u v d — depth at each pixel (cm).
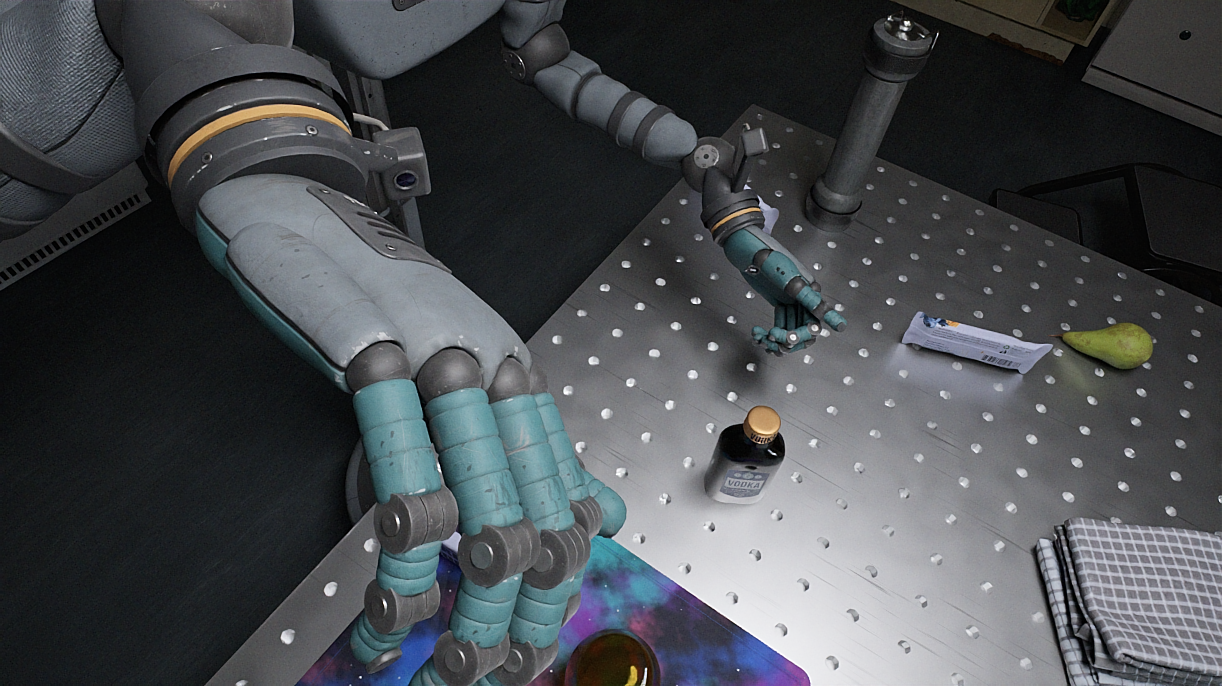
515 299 193.6
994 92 276.8
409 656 62.3
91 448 157.5
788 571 69.9
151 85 20.8
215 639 135.8
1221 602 64.1
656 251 95.4
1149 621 63.0
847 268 96.3
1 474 152.1
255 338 179.2
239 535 148.4
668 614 66.2
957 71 284.1
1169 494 78.5
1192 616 63.1
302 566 145.6
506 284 196.6
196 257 193.9
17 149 24.0
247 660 61.2
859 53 286.4
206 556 145.2
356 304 17.6
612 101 79.6
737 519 72.9
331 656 61.7
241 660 61.2
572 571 19.1
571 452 22.0
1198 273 165.0
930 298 94.0
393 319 18.3
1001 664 65.9
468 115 241.5
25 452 155.6
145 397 166.5
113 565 142.5
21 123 23.7
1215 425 84.9
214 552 145.8
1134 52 268.6
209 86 20.9
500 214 213.3
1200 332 94.2
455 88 250.4
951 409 83.3
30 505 148.5
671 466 76.0
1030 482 78.1
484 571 17.1
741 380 83.6
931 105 267.5
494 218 212.0
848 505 74.8
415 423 16.7
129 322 179.1
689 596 67.4
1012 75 285.8
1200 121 270.8
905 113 262.8
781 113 256.4
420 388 18.3
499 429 19.5
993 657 66.2
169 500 151.8
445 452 17.8
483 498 17.4
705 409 80.7
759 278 77.4
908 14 310.1
